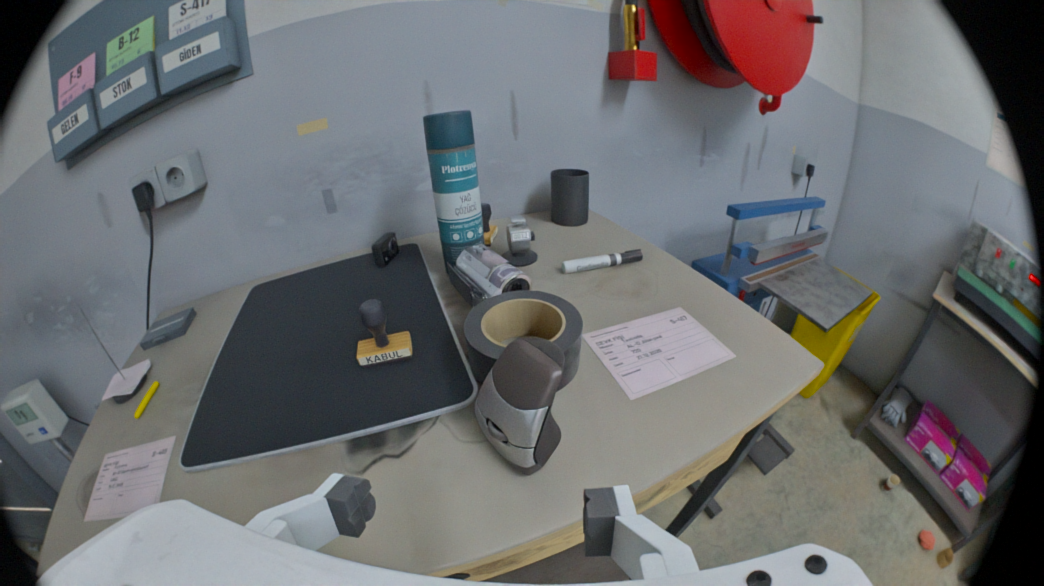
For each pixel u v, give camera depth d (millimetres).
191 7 282
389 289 501
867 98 875
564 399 317
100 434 263
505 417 239
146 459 246
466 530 220
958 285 531
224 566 54
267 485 245
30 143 204
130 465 235
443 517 229
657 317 406
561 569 812
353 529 102
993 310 385
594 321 411
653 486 240
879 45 666
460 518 228
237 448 271
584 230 644
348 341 404
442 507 236
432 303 460
